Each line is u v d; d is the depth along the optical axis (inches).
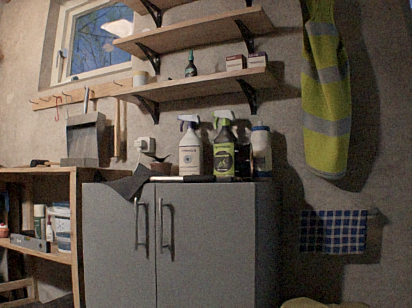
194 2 58.53
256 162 46.61
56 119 71.45
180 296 39.42
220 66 55.04
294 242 47.22
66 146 69.13
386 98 43.35
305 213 43.75
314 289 45.14
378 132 43.53
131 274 42.82
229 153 48.42
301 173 47.81
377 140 43.50
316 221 43.08
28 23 81.71
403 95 42.28
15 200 72.22
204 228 38.92
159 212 39.74
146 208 42.65
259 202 37.93
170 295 40.02
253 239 36.27
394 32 43.25
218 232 38.12
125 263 43.38
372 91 44.30
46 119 73.08
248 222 36.71
